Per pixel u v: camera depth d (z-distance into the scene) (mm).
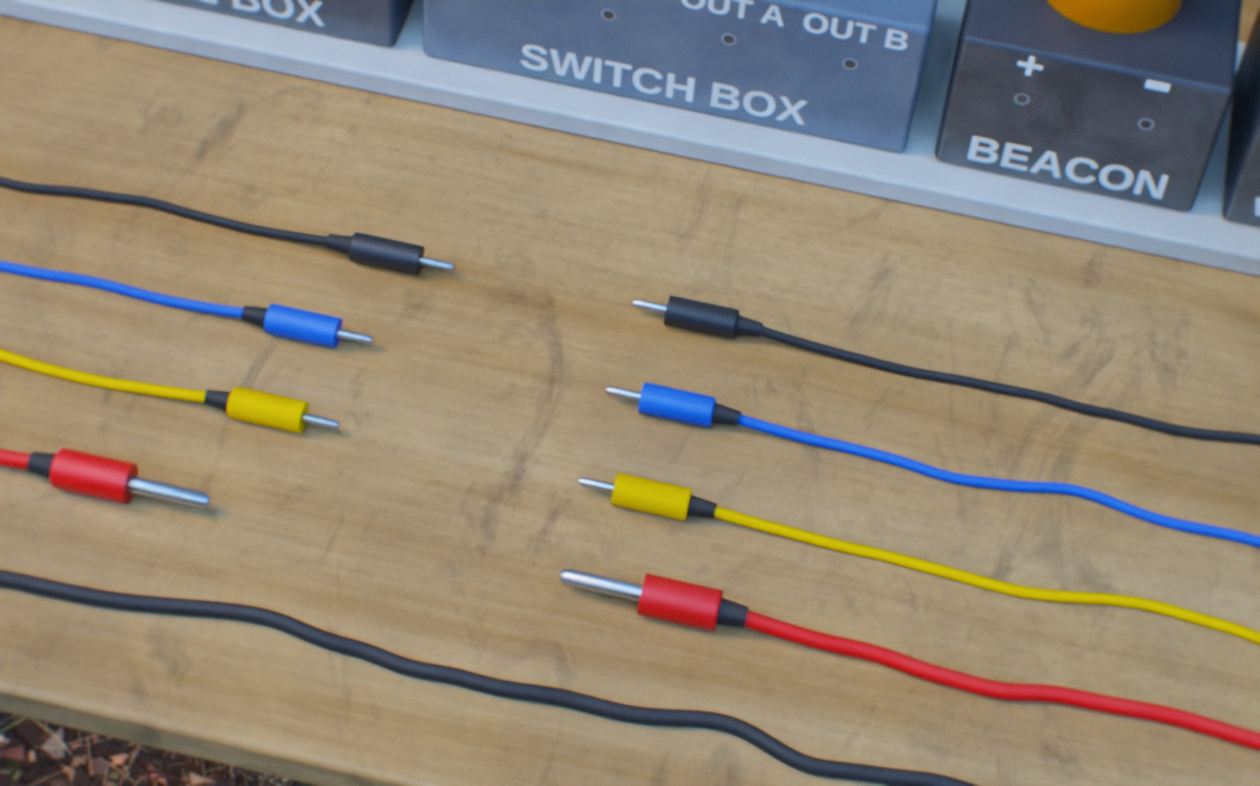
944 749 827
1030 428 921
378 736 815
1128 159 967
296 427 888
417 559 863
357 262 951
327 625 842
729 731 822
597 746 818
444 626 845
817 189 994
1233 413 933
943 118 974
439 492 882
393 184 980
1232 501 905
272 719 817
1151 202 981
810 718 831
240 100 1004
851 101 976
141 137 987
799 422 915
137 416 895
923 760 824
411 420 903
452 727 819
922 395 928
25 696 818
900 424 918
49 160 975
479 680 825
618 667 839
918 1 950
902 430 916
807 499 892
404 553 864
